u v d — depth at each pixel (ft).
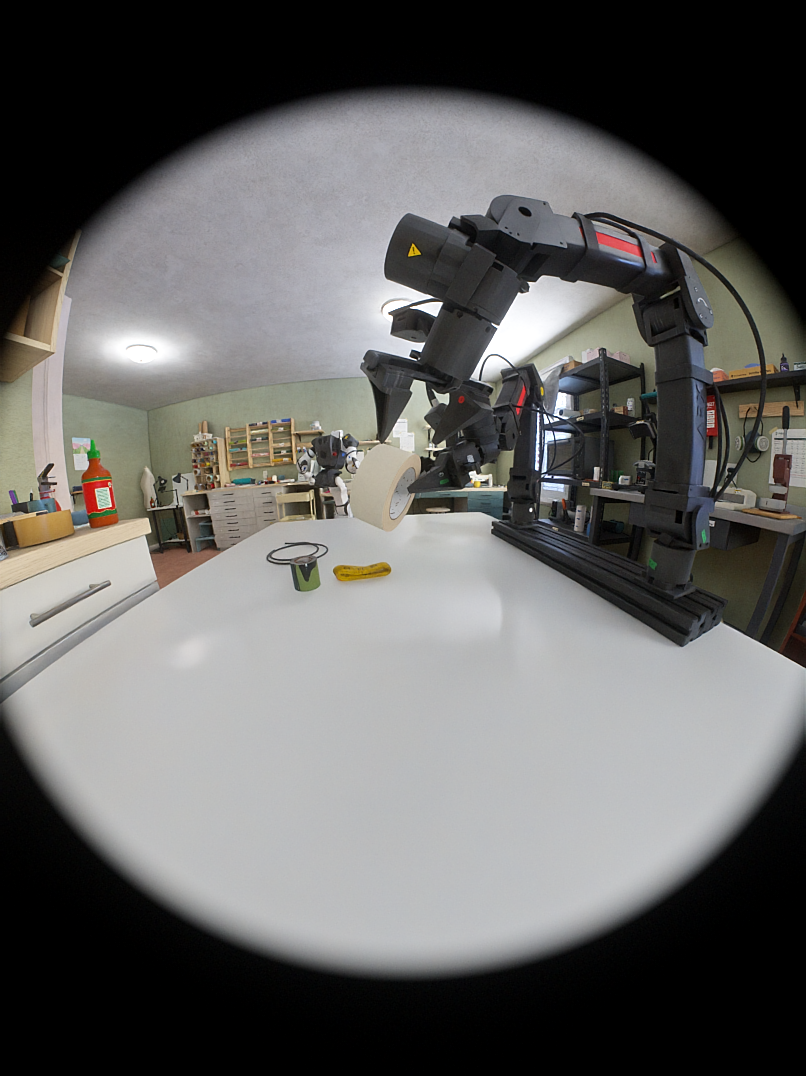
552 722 0.515
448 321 0.577
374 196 2.223
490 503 10.538
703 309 0.442
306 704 0.610
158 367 6.059
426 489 1.227
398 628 0.995
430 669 0.761
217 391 9.806
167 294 3.196
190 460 10.676
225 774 0.370
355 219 2.668
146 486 9.388
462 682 0.697
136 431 9.006
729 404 2.433
